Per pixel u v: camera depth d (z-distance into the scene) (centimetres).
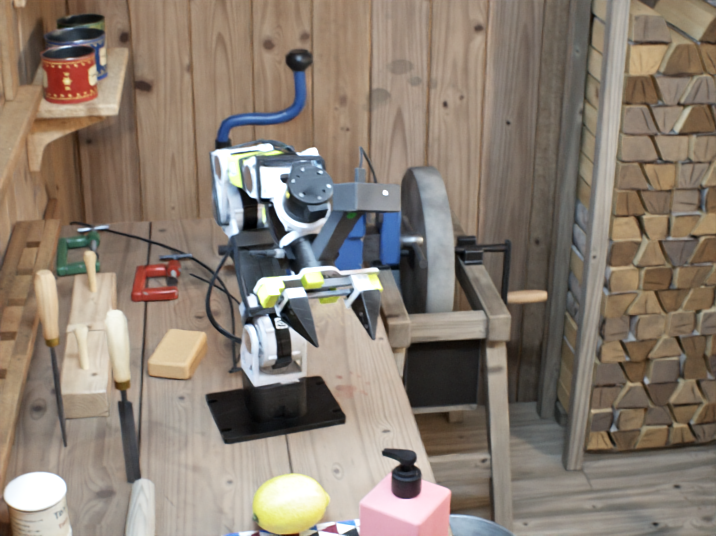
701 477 302.6
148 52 277.9
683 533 281.0
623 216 275.7
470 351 257.0
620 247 279.8
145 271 207.6
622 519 286.5
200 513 146.6
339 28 281.9
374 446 161.0
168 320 194.0
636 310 287.8
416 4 282.0
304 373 164.5
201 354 181.9
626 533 281.4
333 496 150.3
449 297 256.6
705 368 298.5
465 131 298.4
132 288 204.8
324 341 188.1
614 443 308.8
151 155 289.2
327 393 171.8
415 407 261.3
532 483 300.8
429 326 248.5
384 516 126.5
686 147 270.5
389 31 284.1
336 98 289.6
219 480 153.2
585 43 282.5
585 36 281.7
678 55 259.8
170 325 192.4
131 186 292.1
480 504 292.6
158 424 165.3
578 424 299.6
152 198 294.2
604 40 259.0
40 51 225.1
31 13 213.8
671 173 272.3
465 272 269.1
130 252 218.6
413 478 126.8
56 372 154.1
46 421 165.3
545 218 312.1
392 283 262.6
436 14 284.0
